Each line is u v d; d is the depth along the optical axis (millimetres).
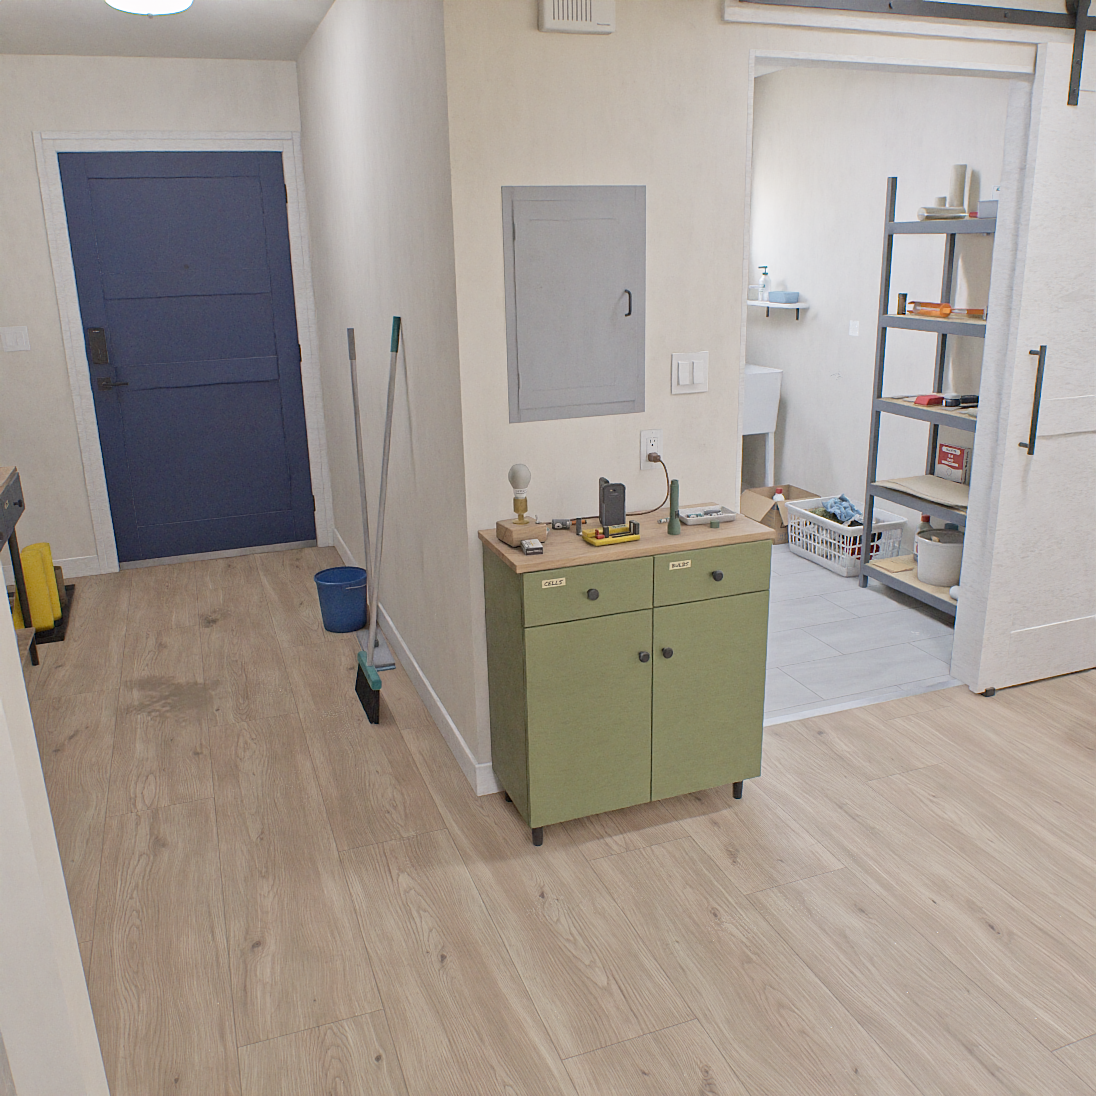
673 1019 2051
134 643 4110
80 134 4459
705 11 2524
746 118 2642
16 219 4475
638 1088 1883
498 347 2577
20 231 4494
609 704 2560
